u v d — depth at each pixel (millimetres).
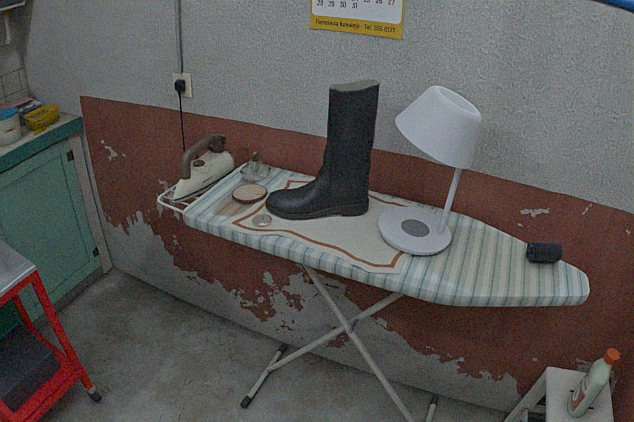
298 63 1189
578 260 1088
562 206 1045
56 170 1678
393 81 1100
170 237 1815
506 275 930
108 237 2070
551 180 1030
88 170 1882
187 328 1853
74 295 1937
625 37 778
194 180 1219
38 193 1605
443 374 1522
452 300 885
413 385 1619
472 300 879
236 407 1514
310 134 1283
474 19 933
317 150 1299
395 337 1530
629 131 872
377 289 1455
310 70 1185
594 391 953
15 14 1617
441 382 1547
